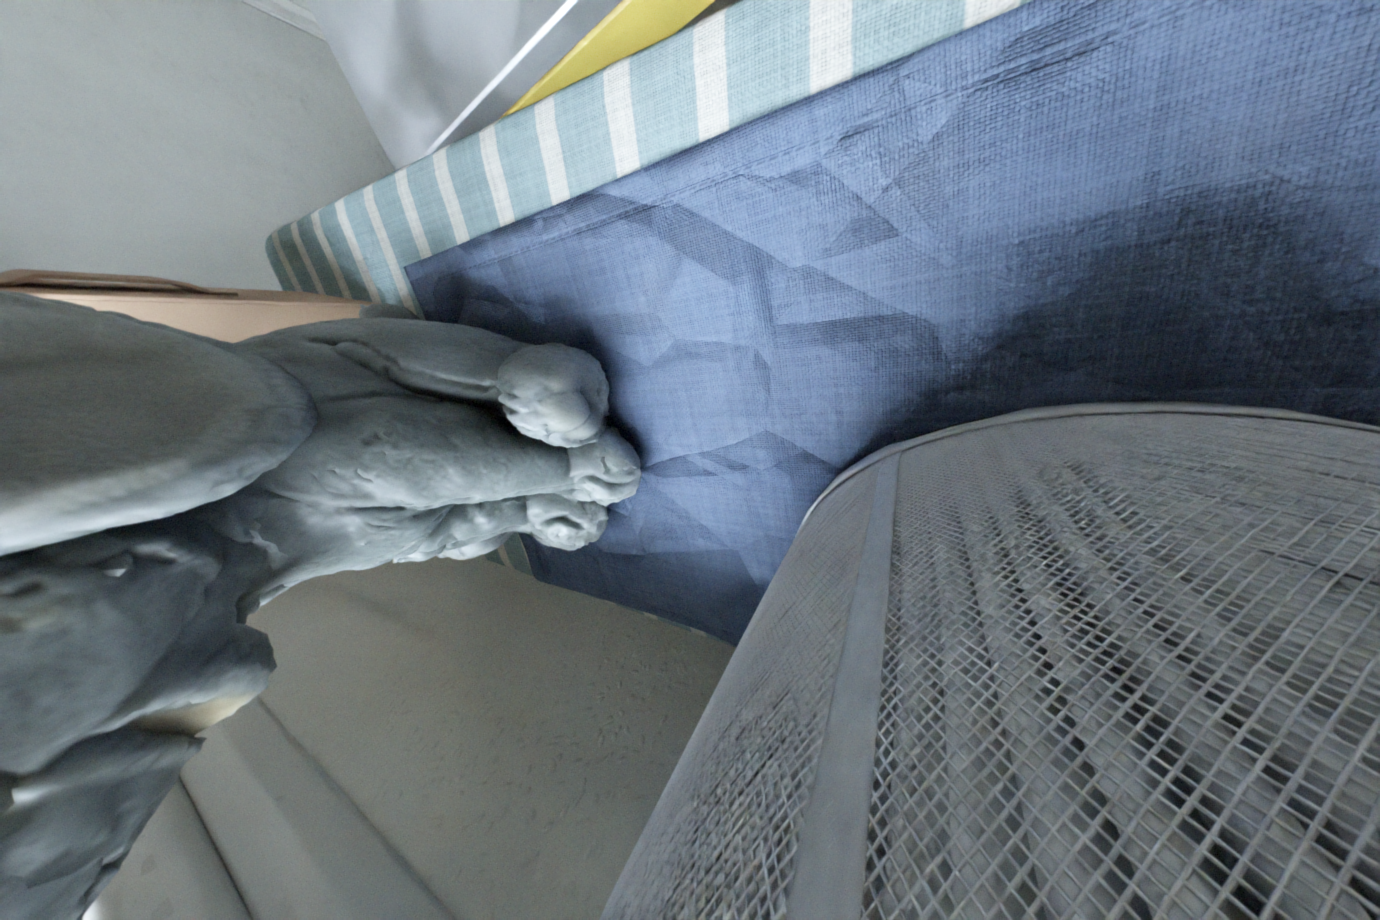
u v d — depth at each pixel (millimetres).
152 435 80
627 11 164
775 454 159
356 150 870
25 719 64
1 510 63
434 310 226
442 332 157
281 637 311
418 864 168
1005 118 93
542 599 338
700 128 127
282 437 92
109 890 143
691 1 166
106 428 78
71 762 67
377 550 138
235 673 89
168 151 657
